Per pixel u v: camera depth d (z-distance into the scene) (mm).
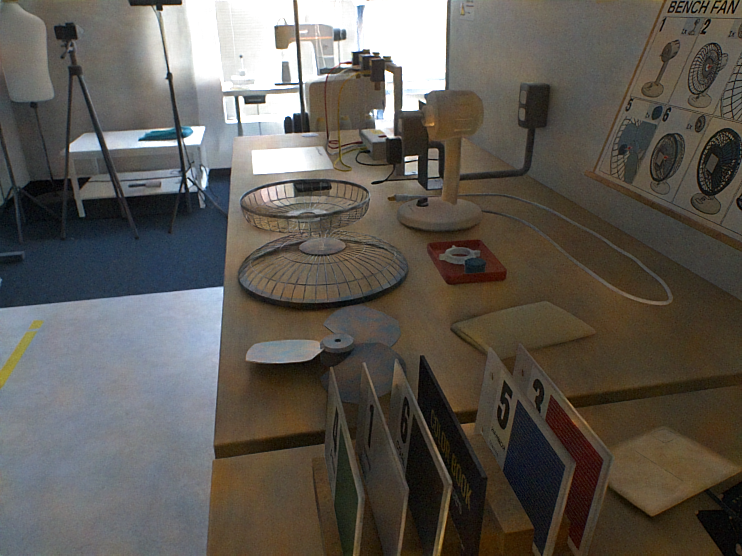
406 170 1659
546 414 533
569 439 496
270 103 5194
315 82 2322
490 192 1450
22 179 4865
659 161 933
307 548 512
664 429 639
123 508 1786
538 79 1492
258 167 1729
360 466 553
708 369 742
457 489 479
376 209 1351
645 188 951
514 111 1647
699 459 589
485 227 1227
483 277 980
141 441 2061
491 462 553
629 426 647
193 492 1838
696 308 888
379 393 692
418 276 1015
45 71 4403
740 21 835
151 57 4751
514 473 526
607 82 1206
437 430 526
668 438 623
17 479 1907
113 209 4472
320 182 1424
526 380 571
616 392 710
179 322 2836
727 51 847
